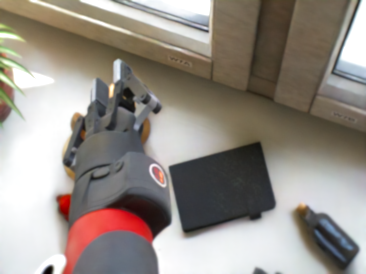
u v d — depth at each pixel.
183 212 1.213
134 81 0.927
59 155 1.258
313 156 1.251
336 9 0.935
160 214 0.807
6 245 1.216
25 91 1.292
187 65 1.224
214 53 1.156
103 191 0.811
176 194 1.222
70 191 1.240
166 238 1.215
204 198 1.219
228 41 1.106
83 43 1.317
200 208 1.214
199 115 1.275
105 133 0.874
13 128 1.273
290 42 1.045
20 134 1.270
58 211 1.215
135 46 1.231
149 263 0.768
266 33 1.100
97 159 0.850
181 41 1.187
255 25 1.041
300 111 1.274
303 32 1.010
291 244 1.210
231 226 1.219
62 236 1.219
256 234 1.215
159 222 0.813
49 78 1.298
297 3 0.955
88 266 0.742
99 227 0.779
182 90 1.288
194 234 1.217
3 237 1.220
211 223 1.207
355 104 1.155
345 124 1.212
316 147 1.256
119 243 0.761
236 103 1.280
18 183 1.245
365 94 1.153
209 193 1.221
